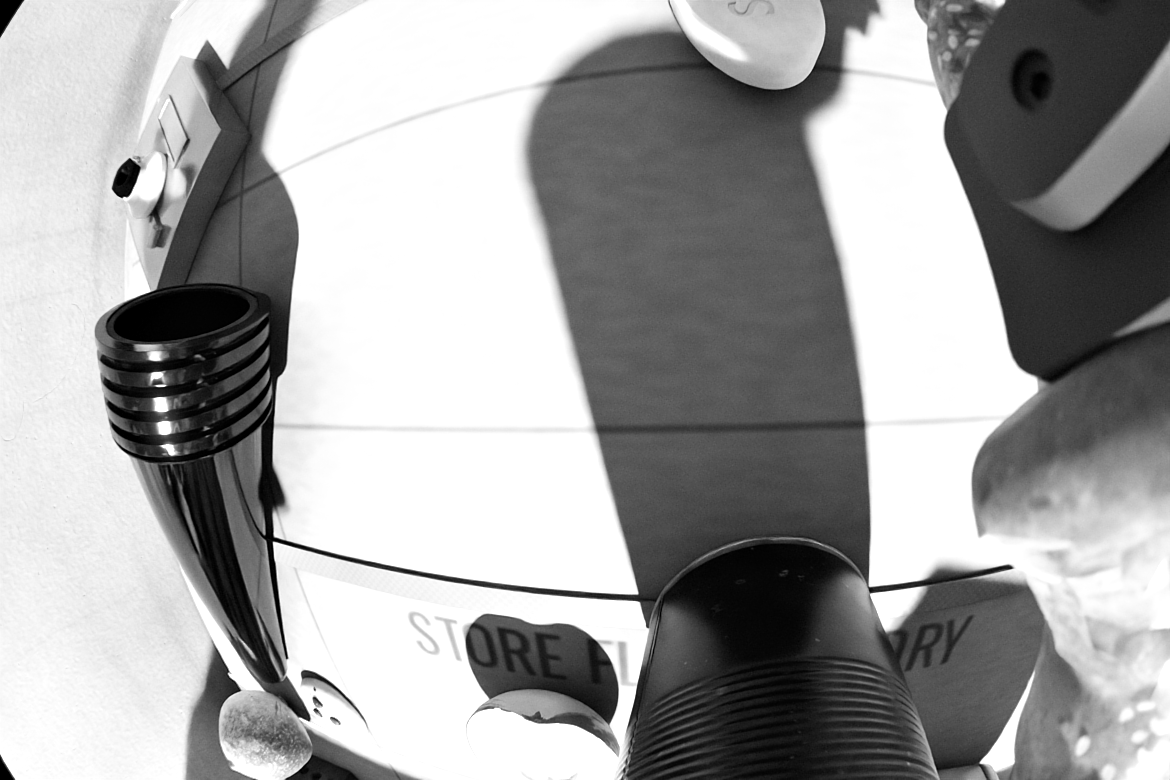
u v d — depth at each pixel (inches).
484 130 6.60
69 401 8.66
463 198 6.90
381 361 7.77
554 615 8.03
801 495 6.82
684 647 5.31
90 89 5.98
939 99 5.04
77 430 9.05
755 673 4.19
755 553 6.57
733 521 7.12
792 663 4.17
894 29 4.89
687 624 5.73
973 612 6.55
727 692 4.09
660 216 6.42
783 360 6.49
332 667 10.32
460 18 6.21
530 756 7.39
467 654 8.86
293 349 8.19
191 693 11.97
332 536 8.97
